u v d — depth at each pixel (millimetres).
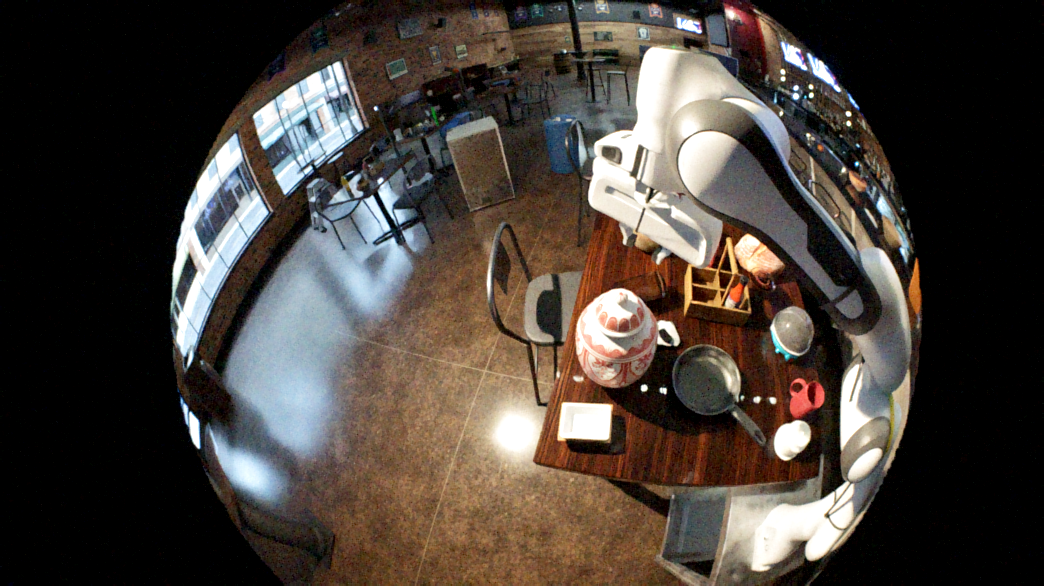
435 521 1340
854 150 1888
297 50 1586
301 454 1601
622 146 306
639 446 674
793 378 677
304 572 883
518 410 1710
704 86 188
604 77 7299
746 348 771
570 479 1436
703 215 325
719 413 680
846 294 139
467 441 1628
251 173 2529
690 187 192
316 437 1692
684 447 650
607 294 609
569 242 2482
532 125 4472
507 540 1259
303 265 3158
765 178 143
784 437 554
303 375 2057
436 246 2728
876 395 159
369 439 1674
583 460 676
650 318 630
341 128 4346
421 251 2726
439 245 2729
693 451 638
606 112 4605
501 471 1504
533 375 1437
